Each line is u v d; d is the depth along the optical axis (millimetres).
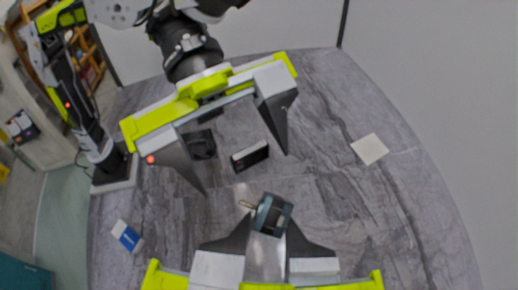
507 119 218
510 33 136
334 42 874
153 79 783
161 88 738
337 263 134
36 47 151
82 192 1400
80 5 125
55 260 986
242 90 205
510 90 192
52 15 120
